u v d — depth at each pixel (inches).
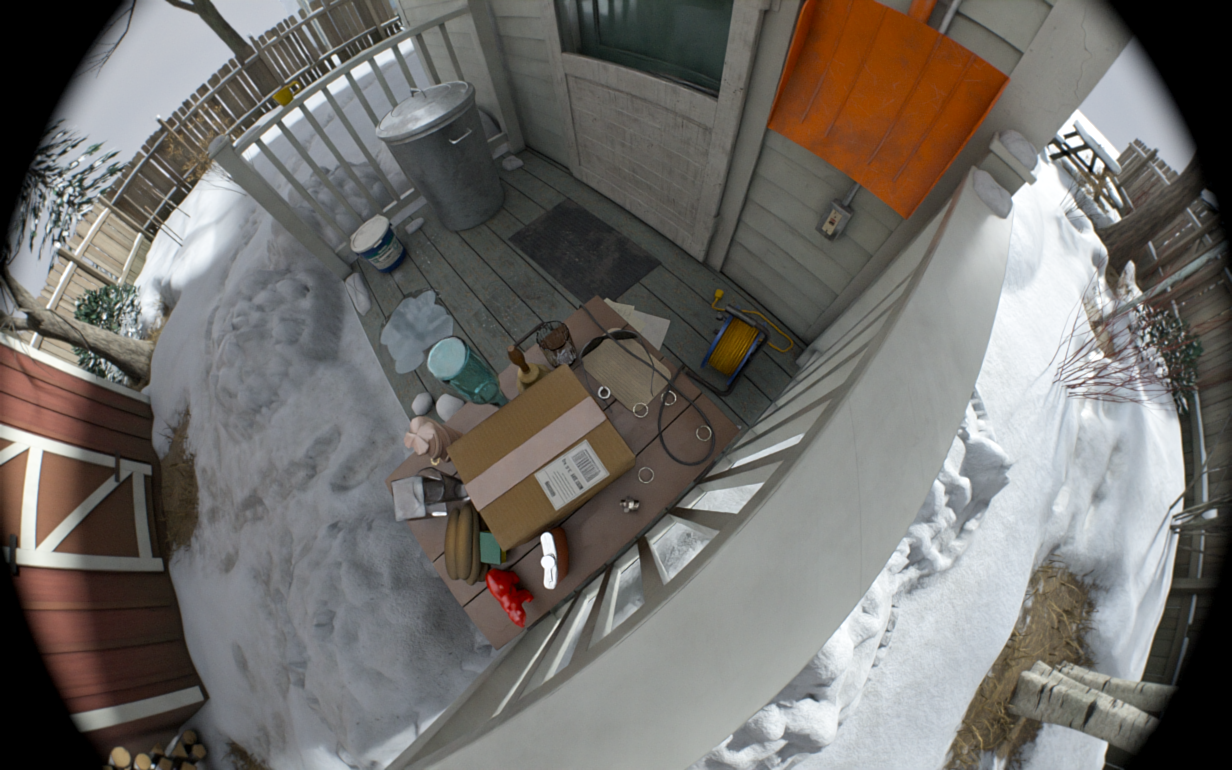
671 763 5.71
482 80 59.52
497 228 60.03
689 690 6.41
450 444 21.91
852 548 7.21
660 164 43.43
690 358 48.78
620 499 23.65
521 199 62.47
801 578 7.11
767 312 50.68
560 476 19.33
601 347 27.35
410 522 23.68
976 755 20.66
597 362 26.95
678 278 53.73
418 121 36.62
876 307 23.59
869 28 12.59
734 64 23.32
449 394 49.18
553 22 31.79
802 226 34.91
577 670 6.85
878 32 12.37
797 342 48.76
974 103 10.91
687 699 6.33
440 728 11.09
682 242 53.37
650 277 53.80
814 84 19.31
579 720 6.26
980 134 12.73
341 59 144.53
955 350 8.76
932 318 9.20
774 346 48.36
